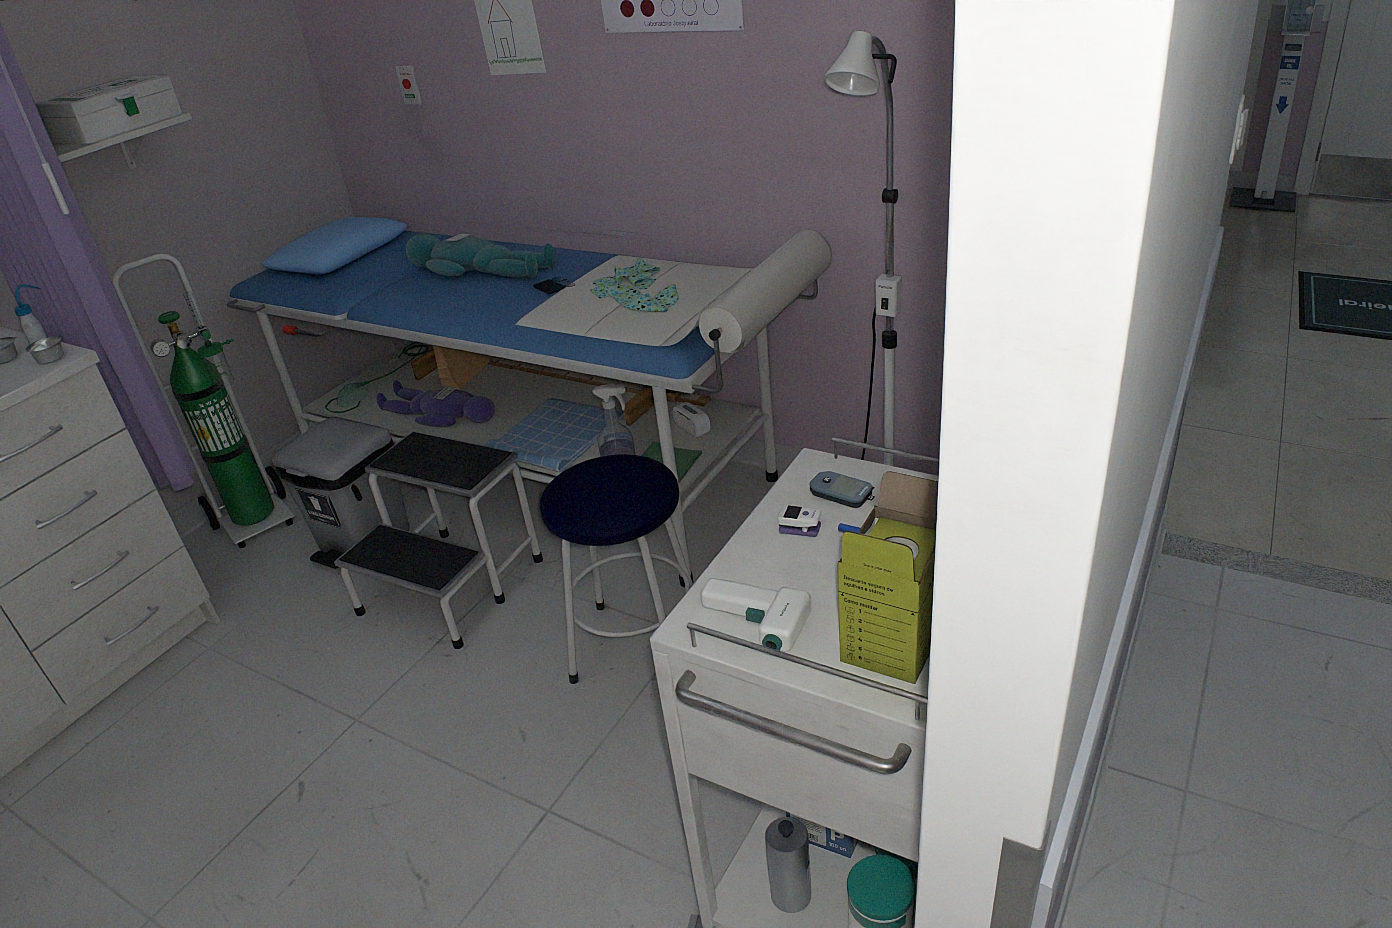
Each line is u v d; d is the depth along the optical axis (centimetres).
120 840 205.1
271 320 319.8
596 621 251.9
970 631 65.3
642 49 249.2
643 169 269.2
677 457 264.7
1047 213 47.9
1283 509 261.2
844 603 114.1
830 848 170.9
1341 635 219.9
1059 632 61.5
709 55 240.8
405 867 193.7
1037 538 58.5
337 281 284.4
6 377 209.6
